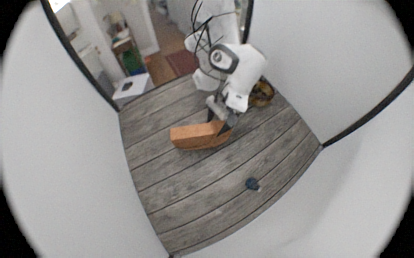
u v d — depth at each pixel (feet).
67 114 0.874
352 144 1.029
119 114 2.528
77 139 0.954
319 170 1.429
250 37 2.690
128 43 4.203
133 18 5.056
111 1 3.421
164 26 10.461
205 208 1.695
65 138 0.753
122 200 1.279
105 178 1.193
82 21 1.987
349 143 1.131
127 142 2.208
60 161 0.586
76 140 0.930
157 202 1.716
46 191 0.302
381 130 0.506
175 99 2.676
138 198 1.708
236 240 1.208
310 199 1.007
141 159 2.059
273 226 1.055
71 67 1.047
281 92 2.742
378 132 0.553
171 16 11.330
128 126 2.378
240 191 1.812
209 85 2.662
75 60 1.124
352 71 0.981
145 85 4.471
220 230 1.511
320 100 1.817
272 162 2.014
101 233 0.604
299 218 0.856
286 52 2.051
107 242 0.586
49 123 0.558
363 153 0.674
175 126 2.371
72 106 1.000
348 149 1.057
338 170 0.959
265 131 2.301
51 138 0.549
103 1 3.121
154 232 1.438
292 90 2.400
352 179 0.611
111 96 4.640
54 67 0.667
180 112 2.517
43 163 0.376
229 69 1.123
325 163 1.429
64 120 0.801
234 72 1.151
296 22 1.456
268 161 2.027
